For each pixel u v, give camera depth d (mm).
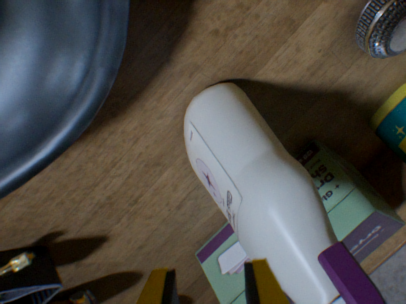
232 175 242
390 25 294
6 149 190
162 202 335
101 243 328
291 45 289
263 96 311
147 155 286
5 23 176
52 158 190
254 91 301
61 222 287
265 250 232
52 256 306
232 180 242
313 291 219
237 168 239
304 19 278
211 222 402
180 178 325
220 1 232
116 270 367
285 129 360
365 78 373
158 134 278
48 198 265
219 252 411
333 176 375
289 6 263
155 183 313
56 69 183
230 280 397
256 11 251
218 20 240
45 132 187
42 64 184
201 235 409
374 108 423
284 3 259
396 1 290
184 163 315
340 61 334
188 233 392
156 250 381
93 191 282
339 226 361
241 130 247
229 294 394
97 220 306
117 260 357
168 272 100
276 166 230
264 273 96
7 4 172
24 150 189
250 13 249
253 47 270
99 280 363
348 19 303
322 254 204
